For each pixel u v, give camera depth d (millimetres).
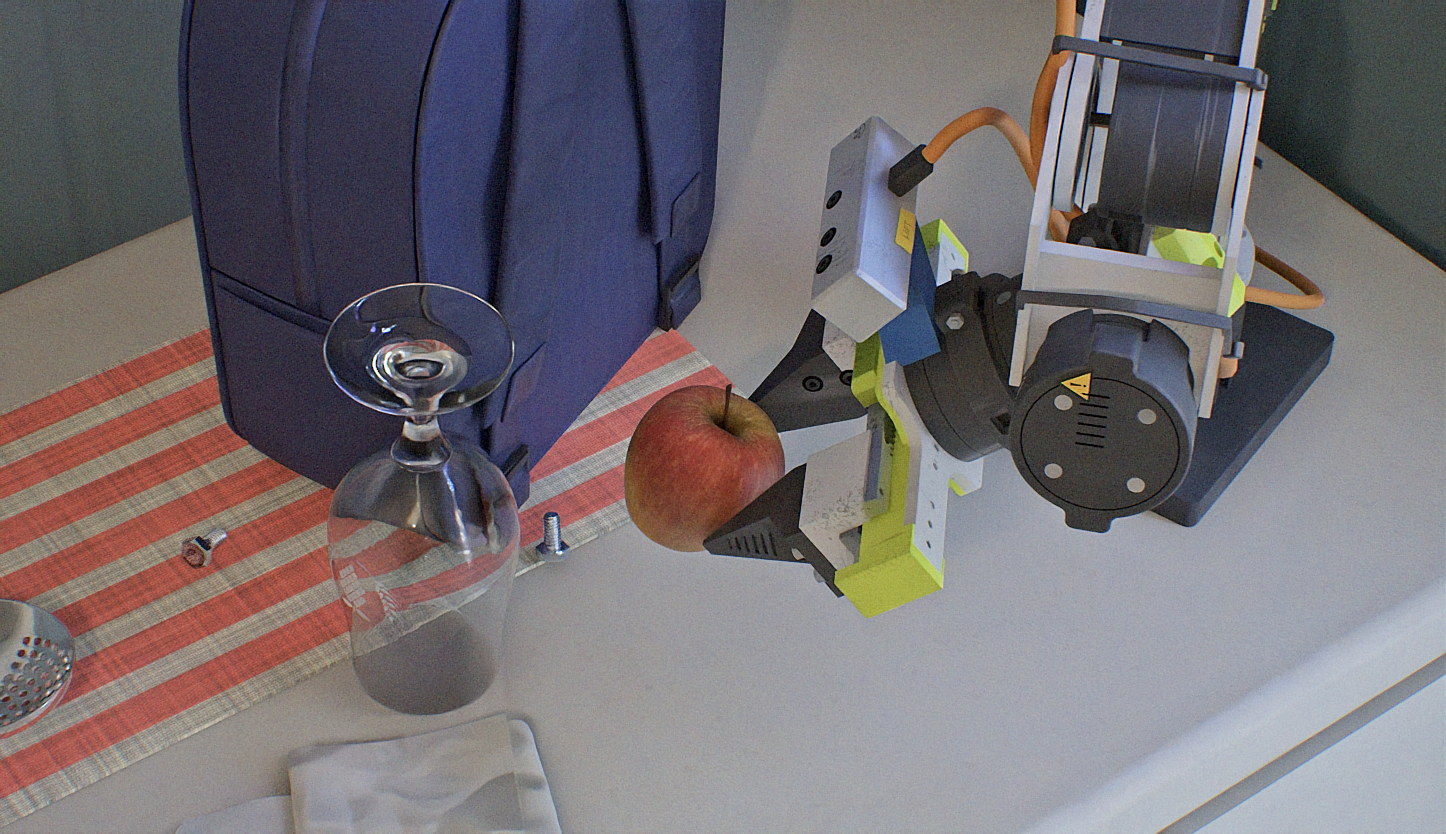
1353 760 1321
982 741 1218
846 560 1081
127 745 1202
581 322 1316
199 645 1244
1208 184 1009
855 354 1105
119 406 1353
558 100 1190
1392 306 1431
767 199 1481
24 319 1400
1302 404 1377
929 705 1232
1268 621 1273
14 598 1262
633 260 1351
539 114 1181
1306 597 1284
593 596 1274
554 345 1298
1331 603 1282
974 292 1077
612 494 1318
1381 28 1534
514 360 1244
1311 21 1576
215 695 1224
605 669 1243
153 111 1501
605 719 1222
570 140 1211
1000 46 1584
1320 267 1452
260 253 1207
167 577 1273
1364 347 1408
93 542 1288
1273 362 1375
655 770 1202
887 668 1247
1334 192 1615
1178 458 1001
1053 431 1006
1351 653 1265
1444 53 1504
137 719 1213
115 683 1227
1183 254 1061
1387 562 1301
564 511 1309
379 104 1128
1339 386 1387
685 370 1381
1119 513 1019
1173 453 1001
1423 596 1288
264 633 1250
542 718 1222
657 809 1187
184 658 1239
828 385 1157
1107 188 1019
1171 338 1016
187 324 1400
